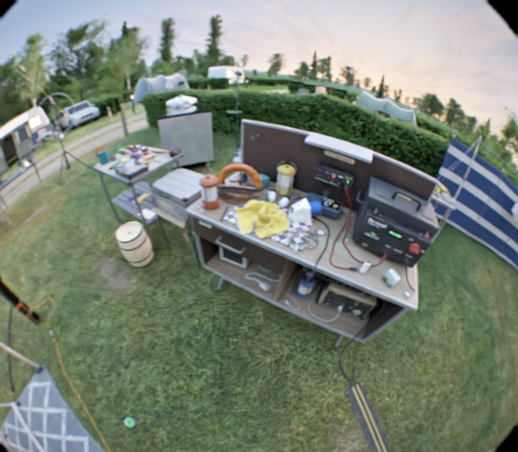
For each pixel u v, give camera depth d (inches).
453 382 27.67
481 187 59.24
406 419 25.27
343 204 39.99
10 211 83.70
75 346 37.43
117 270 59.49
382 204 26.12
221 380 38.39
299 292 42.51
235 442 26.92
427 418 22.72
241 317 50.67
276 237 32.64
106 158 57.17
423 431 19.91
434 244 72.06
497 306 41.46
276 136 38.71
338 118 104.92
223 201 39.78
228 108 131.71
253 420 31.49
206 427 29.50
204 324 49.37
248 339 46.97
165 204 52.30
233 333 47.57
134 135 179.69
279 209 38.13
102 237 69.85
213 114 144.67
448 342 38.97
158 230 74.86
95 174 114.17
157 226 75.98
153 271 60.74
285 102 112.04
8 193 106.61
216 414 32.08
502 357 22.44
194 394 35.36
